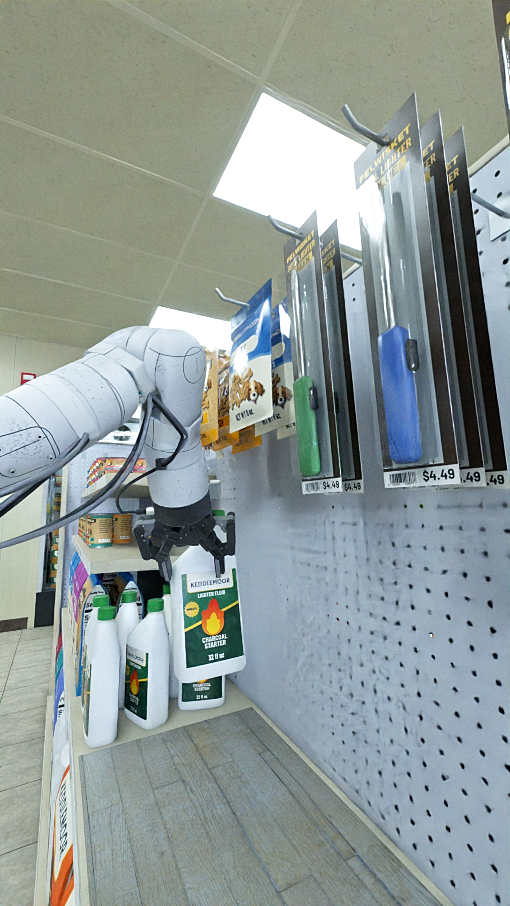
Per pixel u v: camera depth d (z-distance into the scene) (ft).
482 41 4.686
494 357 1.361
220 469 3.629
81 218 7.312
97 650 2.390
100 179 6.467
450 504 1.483
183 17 4.402
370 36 4.602
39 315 10.872
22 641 10.209
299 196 6.846
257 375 1.778
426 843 1.519
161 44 4.644
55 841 2.360
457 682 1.428
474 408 0.975
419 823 1.549
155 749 2.278
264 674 2.700
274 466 2.713
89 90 5.130
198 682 2.739
